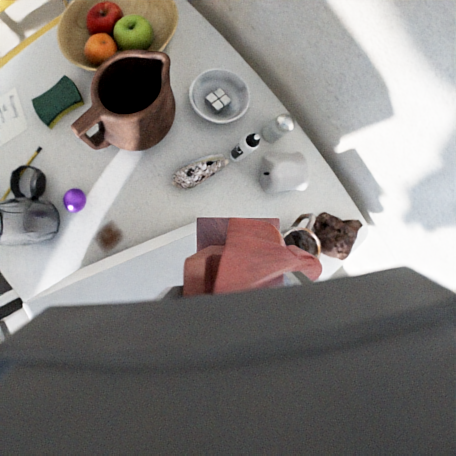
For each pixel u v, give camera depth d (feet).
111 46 1.410
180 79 1.693
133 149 1.453
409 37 0.850
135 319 0.175
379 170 1.627
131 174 1.659
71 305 0.207
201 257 0.385
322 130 1.827
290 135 1.873
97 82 1.072
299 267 0.470
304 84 1.618
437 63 0.834
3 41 2.329
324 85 1.487
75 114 1.554
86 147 1.585
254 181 1.830
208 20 1.803
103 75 1.098
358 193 1.996
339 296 0.171
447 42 0.732
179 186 1.617
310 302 0.170
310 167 1.914
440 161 1.167
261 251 0.478
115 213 1.648
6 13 2.014
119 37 1.377
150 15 1.555
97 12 1.317
